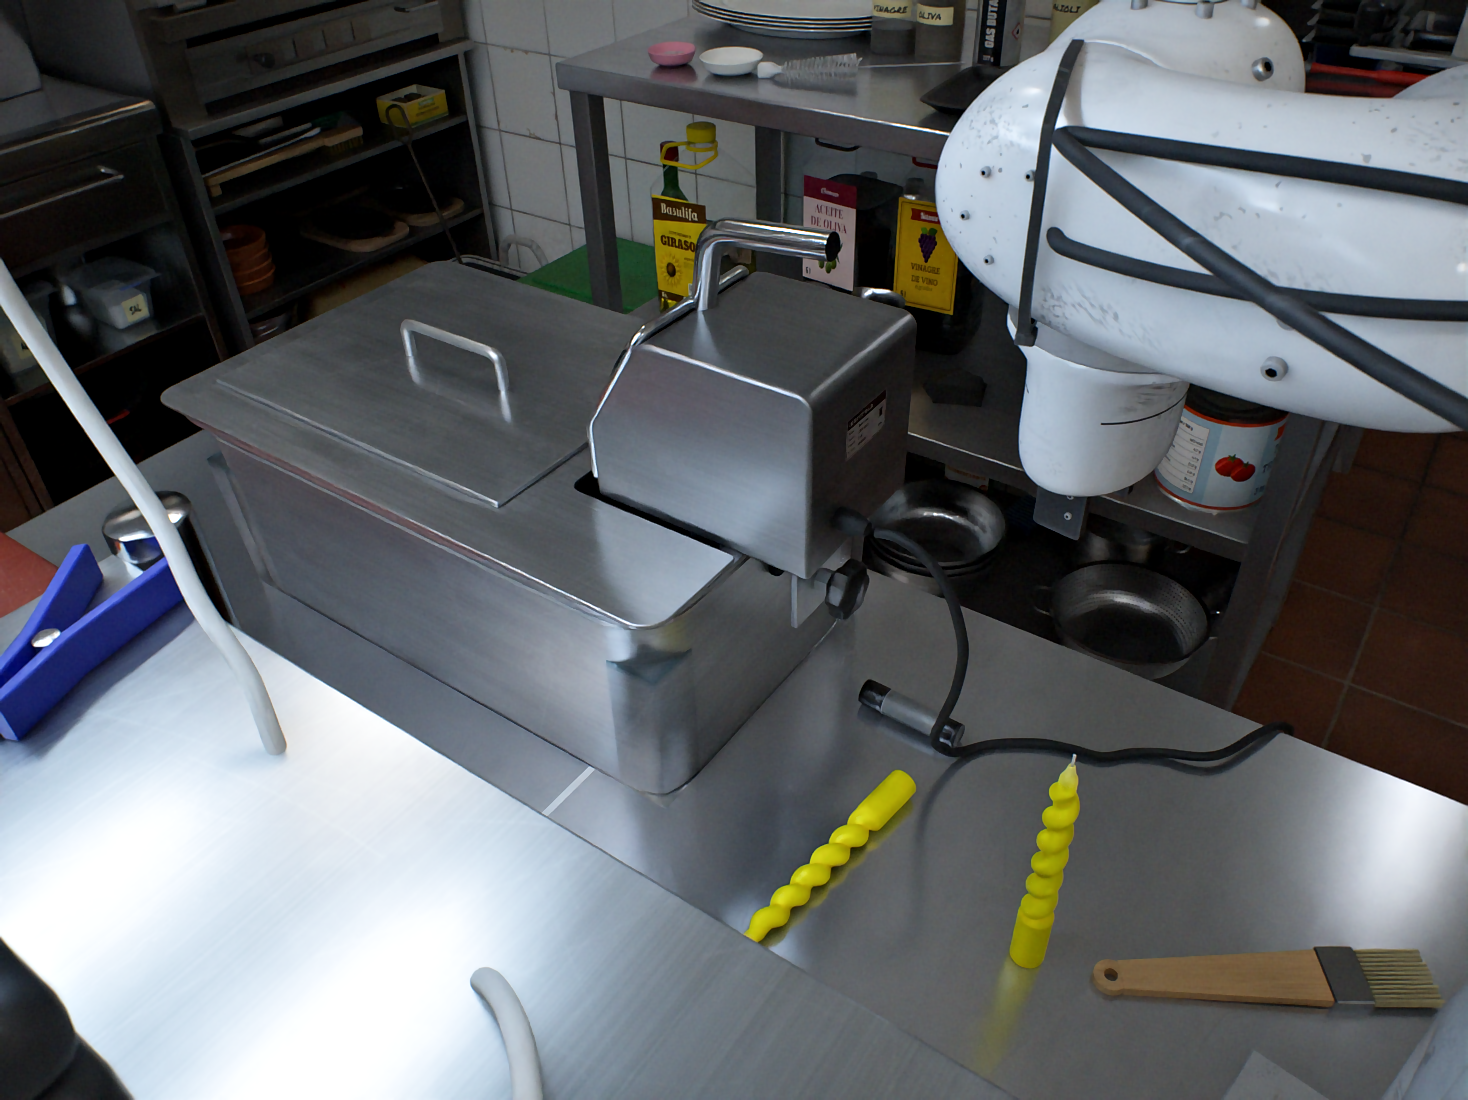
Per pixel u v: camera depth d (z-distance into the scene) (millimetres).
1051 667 933
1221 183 263
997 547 2056
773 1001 261
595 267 1952
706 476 718
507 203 2907
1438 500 2492
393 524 820
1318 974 698
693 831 810
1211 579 2050
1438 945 721
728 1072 248
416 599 874
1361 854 778
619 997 263
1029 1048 675
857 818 793
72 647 346
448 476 806
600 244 1916
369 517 842
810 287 747
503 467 814
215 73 2164
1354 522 2436
